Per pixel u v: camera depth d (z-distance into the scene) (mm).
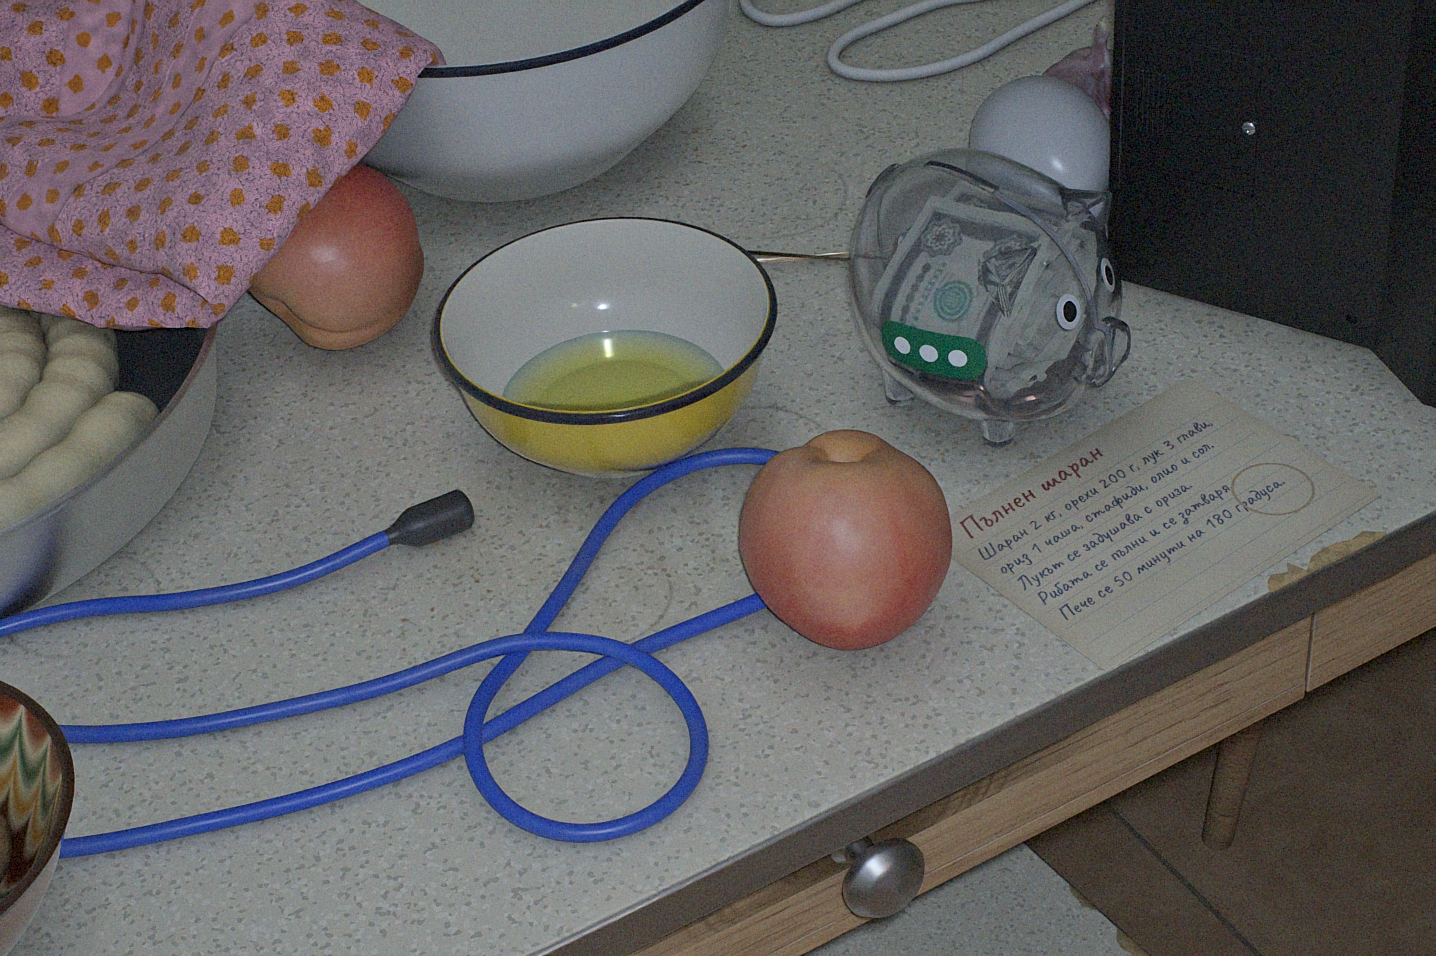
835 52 1308
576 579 1011
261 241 1069
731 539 1033
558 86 1135
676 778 933
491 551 1037
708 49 1194
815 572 932
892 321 1026
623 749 947
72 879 915
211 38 1118
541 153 1164
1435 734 1958
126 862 919
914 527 937
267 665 994
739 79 1306
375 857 914
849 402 1096
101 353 1106
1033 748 959
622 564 1026
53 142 1132
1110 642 972
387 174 1213
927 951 1251
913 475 948
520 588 1019
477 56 1325
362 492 1072
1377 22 1004
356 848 917
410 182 1211
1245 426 1065
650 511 1050
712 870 900
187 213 1068
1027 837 1059
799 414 1092
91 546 1031
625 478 1067
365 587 1025
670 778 934
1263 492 1032
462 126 1145
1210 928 1828
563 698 965
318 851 918
